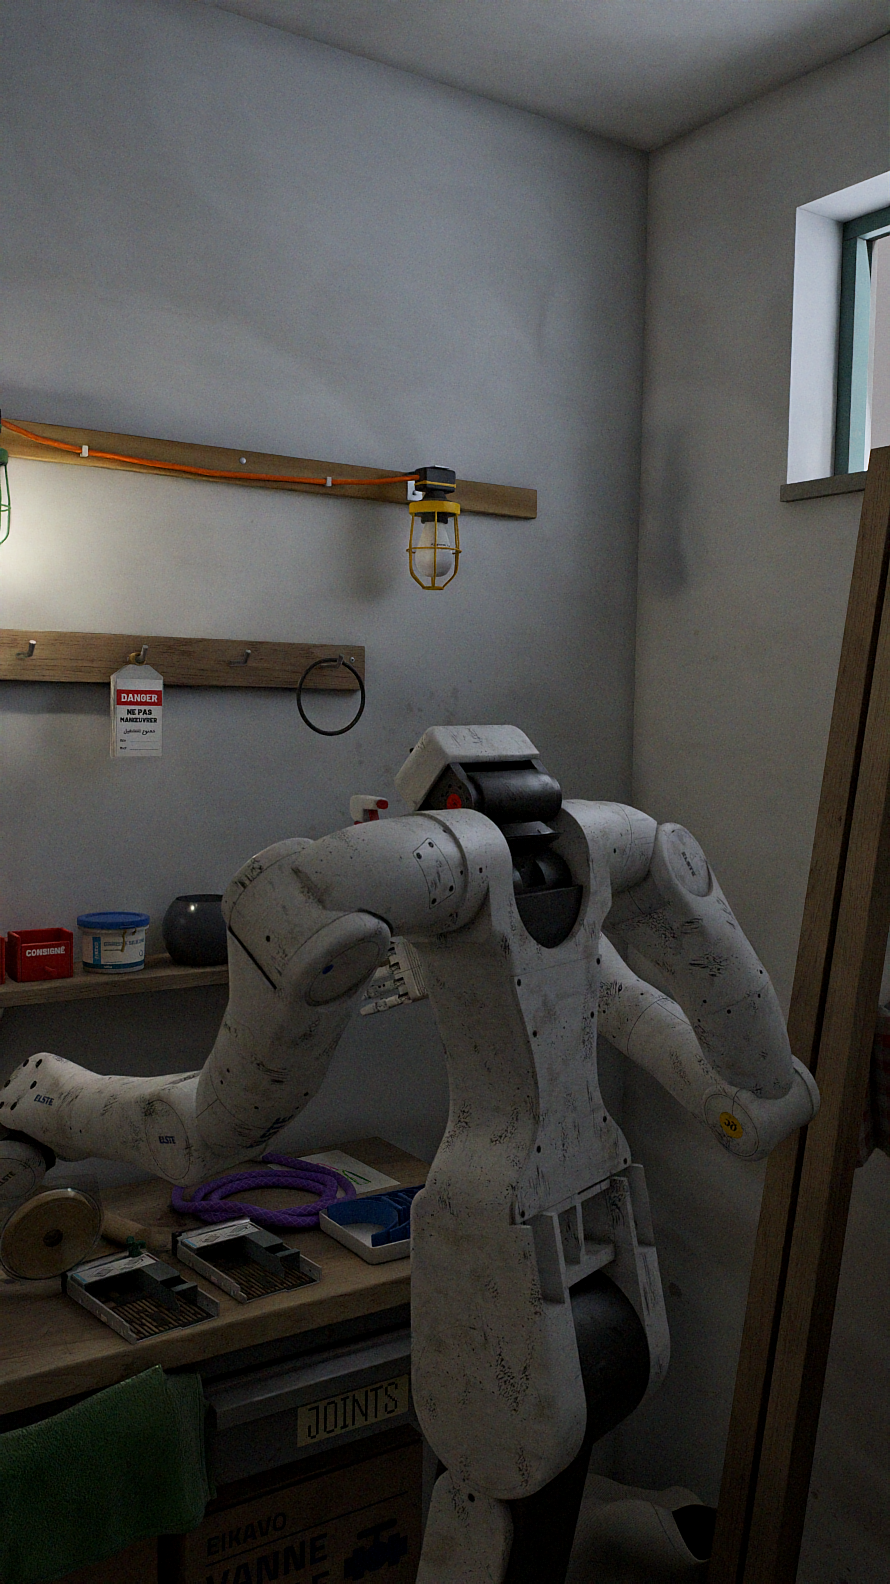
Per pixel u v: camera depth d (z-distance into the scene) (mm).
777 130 2125
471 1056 1152
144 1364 1444
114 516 1873
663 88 2129
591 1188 1175
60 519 1831
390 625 2137
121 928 1782
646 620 2406
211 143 1917
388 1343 1635
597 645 2380
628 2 1873
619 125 2266
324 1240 1733
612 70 2072
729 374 2223
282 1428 1559
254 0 1885
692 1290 2345
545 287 2265
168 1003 1966
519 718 2294
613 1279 1202
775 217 2133
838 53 2006
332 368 2049
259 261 1970
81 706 1864
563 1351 1082
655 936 1322
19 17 1758
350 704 2106
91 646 1847
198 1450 1465
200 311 1924
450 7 1895
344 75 2028
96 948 1795
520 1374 1080
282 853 1003
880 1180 2003
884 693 1831
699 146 2269
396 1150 2092
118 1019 1925
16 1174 1362
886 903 1823
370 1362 1587
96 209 1831
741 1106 1322
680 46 1994
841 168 2022
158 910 1948
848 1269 2057
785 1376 1811
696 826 2312
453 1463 1127
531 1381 1073
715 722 2268
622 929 1344
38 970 1743
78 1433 1355
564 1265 1102
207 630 1962
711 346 2256
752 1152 1336
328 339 2042
